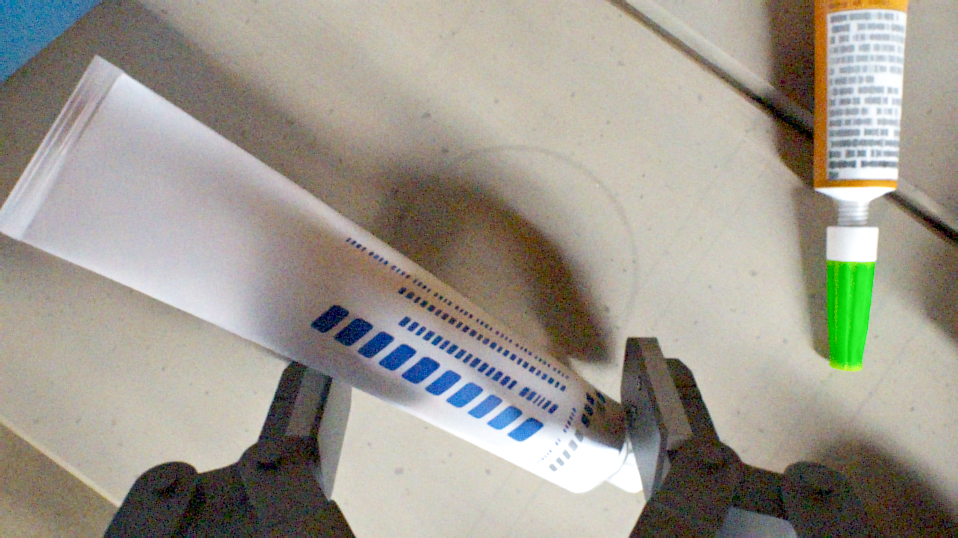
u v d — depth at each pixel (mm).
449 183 198
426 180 198
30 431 193
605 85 199
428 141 198
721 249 198
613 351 197
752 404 197
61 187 146
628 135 199
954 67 201
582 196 198
